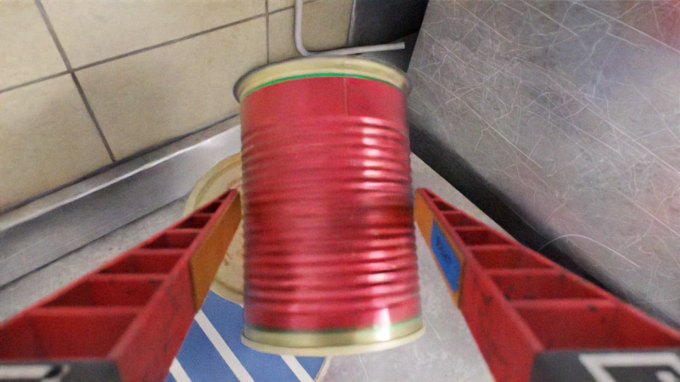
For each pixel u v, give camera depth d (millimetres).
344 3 378
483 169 424
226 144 375
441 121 437
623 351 76
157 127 329
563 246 392
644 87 280
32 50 233
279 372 270
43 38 233
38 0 219
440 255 136
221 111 365
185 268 110
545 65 324
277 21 339
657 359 74
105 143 307
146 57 282
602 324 93
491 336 97
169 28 280
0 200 281
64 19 234
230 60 333
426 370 315
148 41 276
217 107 358
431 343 328
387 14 432
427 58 412
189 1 276
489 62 361
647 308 355
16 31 222
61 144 283
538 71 331
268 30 339
